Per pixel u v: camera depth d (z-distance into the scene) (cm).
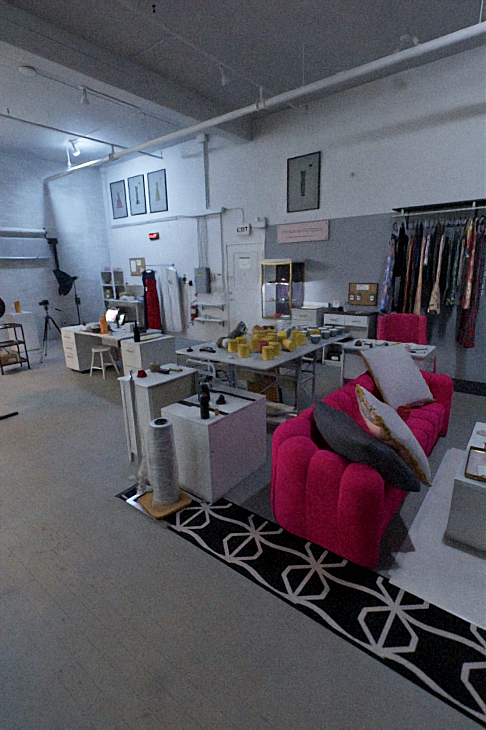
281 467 218.7
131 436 318.1
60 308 915.7
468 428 376.5
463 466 228.9
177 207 804.5
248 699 146.0
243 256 723.3
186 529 240.7
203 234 775.4
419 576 200.8
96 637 172.0
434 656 159.8
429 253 481.5
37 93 529.2
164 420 252.6
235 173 692.2
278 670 156.2
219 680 152.9
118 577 205.1
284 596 190.4
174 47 426.4
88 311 974.9
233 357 300.6
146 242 894.7
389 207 539.9
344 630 172.0
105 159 685.6
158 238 859.4
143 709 143.5
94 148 776.3
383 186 538.6
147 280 862.7
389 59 371.1
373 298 579.8
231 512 256.2
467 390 484.9
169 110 515.9
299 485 210.1
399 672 153.9
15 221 810.2
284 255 666.3
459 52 450.8
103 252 983.7
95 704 145.5
